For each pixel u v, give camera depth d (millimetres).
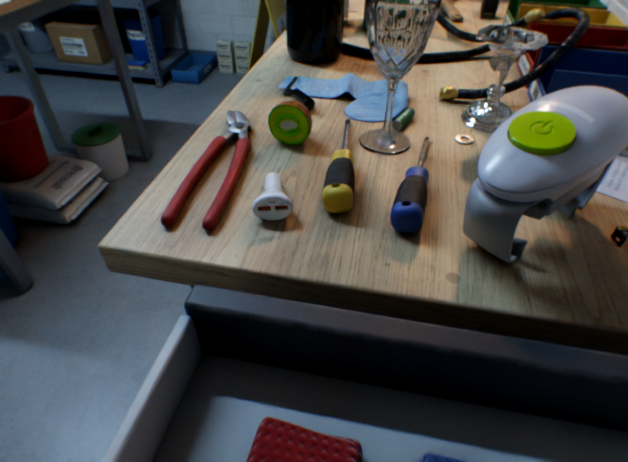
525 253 420
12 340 1390
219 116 623
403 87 650
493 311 369
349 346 308
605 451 300
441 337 298
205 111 2621
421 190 445
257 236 432
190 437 303
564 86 590
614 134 346
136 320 1459
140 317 1469
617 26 739
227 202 464
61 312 1478
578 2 916
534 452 299
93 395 1256
